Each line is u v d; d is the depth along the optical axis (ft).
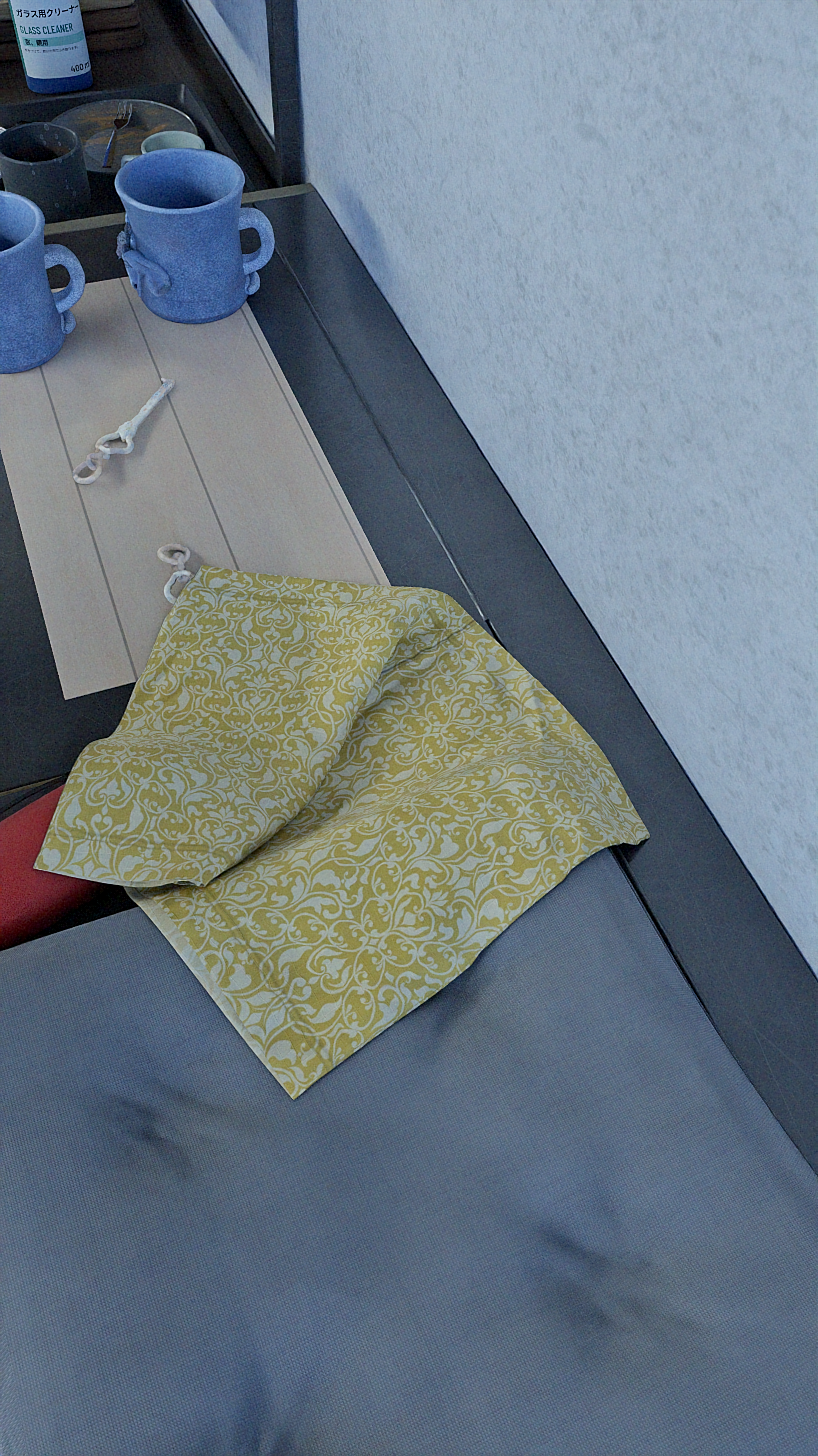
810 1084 1.895
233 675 2.361
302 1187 1.636
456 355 2.852
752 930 2.063
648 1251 1.628
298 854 1.972
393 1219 1.618
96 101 4.161
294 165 3.638
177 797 2.035
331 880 1.930
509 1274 1.578
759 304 1.667
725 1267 1.593
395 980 1.841
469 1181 1.653
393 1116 1.709
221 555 2.601
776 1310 1.556
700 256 1.773
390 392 2.986
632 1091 1.732
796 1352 1.526
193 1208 1.615
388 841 1.979
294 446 2.840
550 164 2.143
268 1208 1.619
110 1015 1.783
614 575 2.345
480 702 2.357
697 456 1.930
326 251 3.382
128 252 3.041
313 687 2.316
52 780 2.114
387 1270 1.578
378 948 1.864
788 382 1.651
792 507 1.720
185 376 2.997
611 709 2.364
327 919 1.885
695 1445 1.452
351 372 3.033
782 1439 1.466
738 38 1.562
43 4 4.102
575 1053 1.767
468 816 2.015
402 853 1.962
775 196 1.574
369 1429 1.480
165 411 2.908
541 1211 1.640
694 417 1.907
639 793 2.238
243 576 2.550
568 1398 1.483
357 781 2.227
